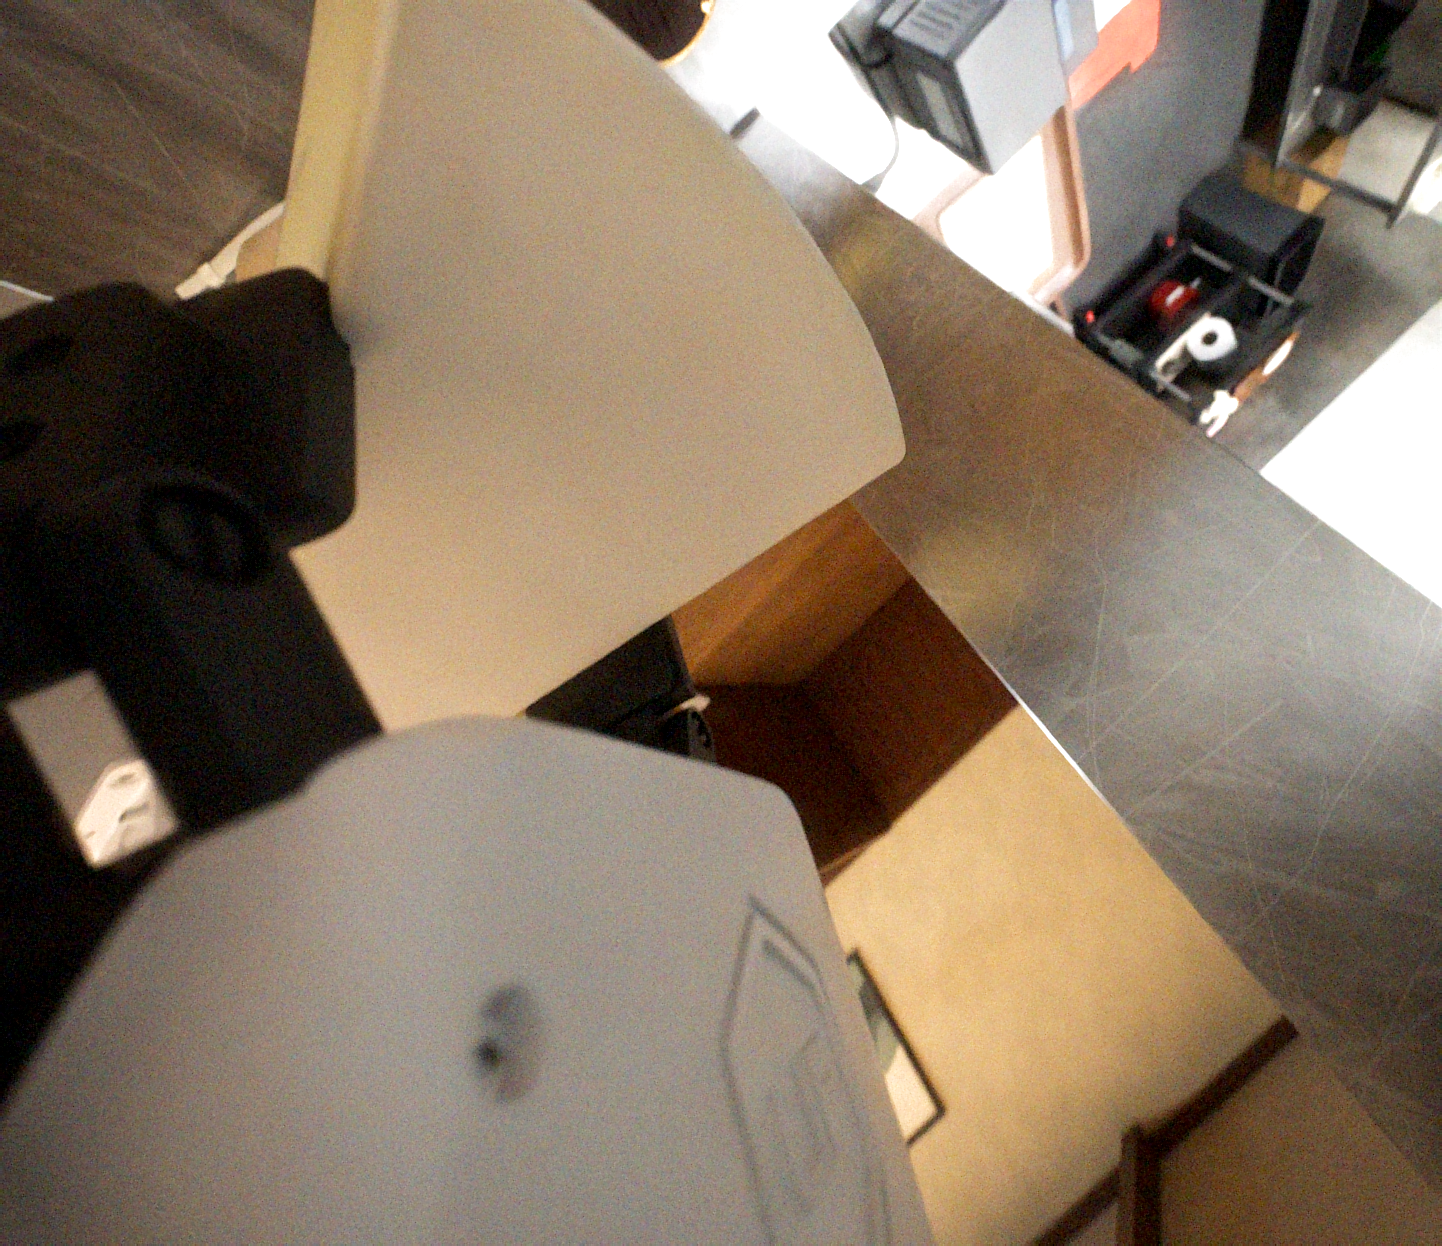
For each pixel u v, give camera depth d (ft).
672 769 0.223
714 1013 0.170
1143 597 0.712
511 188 0.237
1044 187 3.354
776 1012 0.213
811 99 2.011
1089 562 0.746
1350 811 0.586
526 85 0.225
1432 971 0.533
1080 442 0.799
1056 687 0.715
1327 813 0.592
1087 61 4.180
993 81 1.898
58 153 0.771
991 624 0.765
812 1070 0.209
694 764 0.245
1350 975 0.551
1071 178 3.398
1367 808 0.583
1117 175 7.914
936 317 0.944
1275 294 8.678
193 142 0.833
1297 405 9.468
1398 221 8.047
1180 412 10.073
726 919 0.204
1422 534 8.383
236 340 0.207
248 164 0.878
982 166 2.152
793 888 0.290
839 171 1.128
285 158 0.897
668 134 0.266
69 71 0.737
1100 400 0.807
